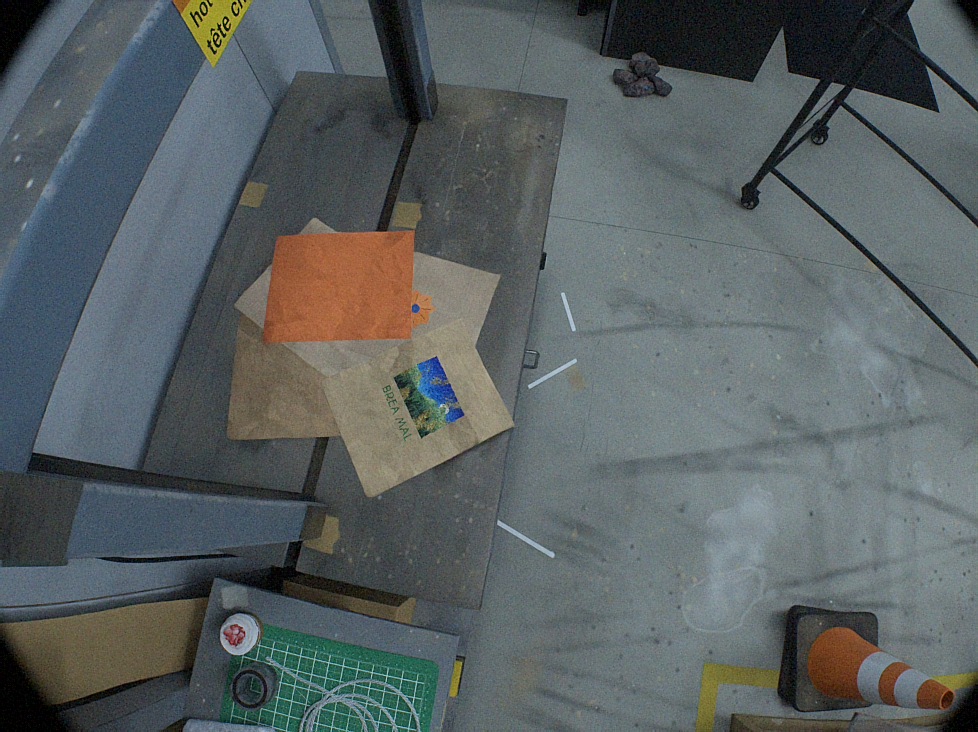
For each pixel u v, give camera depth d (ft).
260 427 2.454
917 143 6.123
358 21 6.787
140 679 2.407
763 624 4.430
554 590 4.560
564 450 4.947
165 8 0.890
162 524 1.177
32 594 1.844
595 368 5.200
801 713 4.170
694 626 4.443
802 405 5.059
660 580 4.573
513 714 4.237
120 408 2.337
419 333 2.593
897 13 4.211
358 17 6.814
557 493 4.824
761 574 4.569
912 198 5.844
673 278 5.504
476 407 2.415
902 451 4.893
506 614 4.501
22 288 0.722
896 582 4.499
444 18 6.771
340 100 3.089
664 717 4.206
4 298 0.691
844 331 5.302
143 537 1.109
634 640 4.417
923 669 4.220
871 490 4.781
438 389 2.455
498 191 2.864
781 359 5.212
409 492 2.363
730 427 5.000
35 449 1.852
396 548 2.288
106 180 0.858
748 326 5.327
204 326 2.629
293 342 2.585
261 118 3.099
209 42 1.043
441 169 2.914
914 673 3.121
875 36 6.730
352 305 2.639
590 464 4.904
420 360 2.514
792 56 6.530
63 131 0.769
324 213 2.832
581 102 6.265
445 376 2.472
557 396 5.113
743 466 4.881
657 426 5.011
